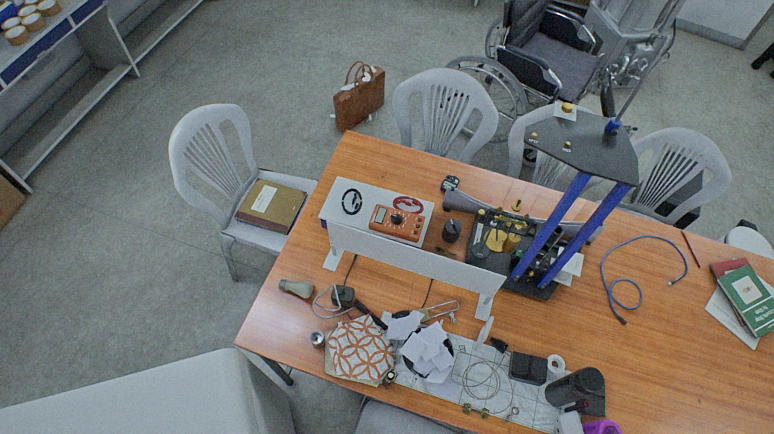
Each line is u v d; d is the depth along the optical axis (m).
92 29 2.593
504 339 1.273
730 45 3.602
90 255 2.139
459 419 1.144
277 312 1.277
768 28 3.872
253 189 1.874
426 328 1.199
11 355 1.831
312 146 2.620
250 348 1.214
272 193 1.869
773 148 2.902
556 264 1.196
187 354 1.910
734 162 2.788
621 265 1.432
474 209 1.481
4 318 1.921
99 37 2.641
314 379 1.891
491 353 1.247
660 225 1.533
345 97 2.468
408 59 3.127
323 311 1.288
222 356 1.085
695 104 3.091
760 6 3.235
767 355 1.278
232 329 1.988
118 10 2.989
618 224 1.523
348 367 1.142
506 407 1.166
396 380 1.191
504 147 2.709
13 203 2.209
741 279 1.388
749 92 3.244
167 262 2.149
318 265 1.369
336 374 1.138
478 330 1.284
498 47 2.181
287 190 1.883
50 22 2.059
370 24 3.342
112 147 2.535
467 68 2.318
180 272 2.124
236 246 2.224
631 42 2.771
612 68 2.836
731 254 1.483
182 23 3.248
